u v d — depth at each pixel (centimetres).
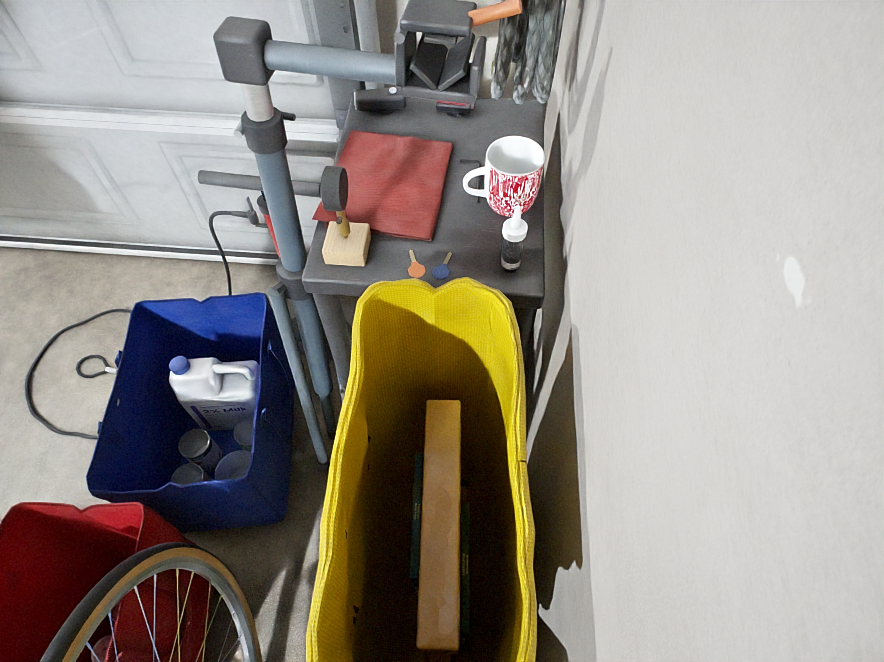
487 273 84.8
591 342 62.7
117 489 127.1
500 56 76.3
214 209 178.4
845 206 20.6
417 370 89.4
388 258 86.7
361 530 82.6
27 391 167.3
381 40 128.9
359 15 113.5
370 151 97.0
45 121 150.1
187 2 125.3
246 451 147.4
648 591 38.5
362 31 116.1
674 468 35.3
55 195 180.4
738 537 26.6
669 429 36.6
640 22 51.8
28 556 110.5
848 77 21.0
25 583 109.6
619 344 50.6
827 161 21.9
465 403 100.1
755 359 26.2
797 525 22.1
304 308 105.0
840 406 20.0
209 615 132.8
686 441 33.7
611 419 51.6
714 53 33.9
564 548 70.2
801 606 21.5
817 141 22.6
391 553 107.3
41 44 137.4
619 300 51.8
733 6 31.7
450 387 95.5
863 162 19.8
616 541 47.2
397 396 93.4
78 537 122.6
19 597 108.1
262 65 68.6
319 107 143.9
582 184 76.1
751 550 25.4
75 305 184.6
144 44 134.5
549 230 109.4
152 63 138.1
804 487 21.8
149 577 101.6
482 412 95.9
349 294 86.7
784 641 22.5
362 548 83.0
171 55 136.2
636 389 44.5
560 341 85.2
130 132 156.6
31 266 193.5
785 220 24.5
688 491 32.9
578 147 81.8
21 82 146.9
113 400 127.4
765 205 26.3
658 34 45.8
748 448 26.3
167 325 149.5
